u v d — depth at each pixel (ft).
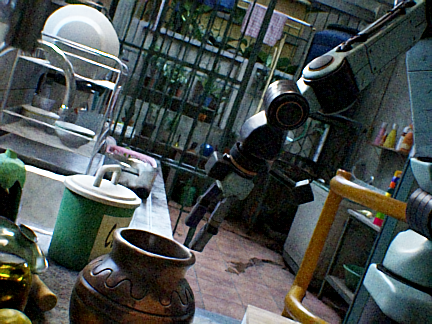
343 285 13.960
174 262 2.068
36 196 5.028
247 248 17.634
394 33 2.217
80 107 7.042
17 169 2.928
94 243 3.030
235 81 10.245
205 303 11.494
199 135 21.451
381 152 17.273
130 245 2.070
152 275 2.066
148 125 20.321
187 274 12.983
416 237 2.678
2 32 5.063
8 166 2.899
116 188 3.185
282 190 22.121
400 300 2.386
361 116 19.723
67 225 3.034
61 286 2.781
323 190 15.863
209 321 10.613
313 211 16.080
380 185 16.623
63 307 2.559
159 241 2.341
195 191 20.961
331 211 9.964
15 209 2.972
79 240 3.018
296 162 22.014
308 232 15.923
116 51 5.241
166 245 2.335
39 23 0.639
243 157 2.168
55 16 5.104
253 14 18.169
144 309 1.999
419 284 2.572
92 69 5.258
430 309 2.344
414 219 2.685
